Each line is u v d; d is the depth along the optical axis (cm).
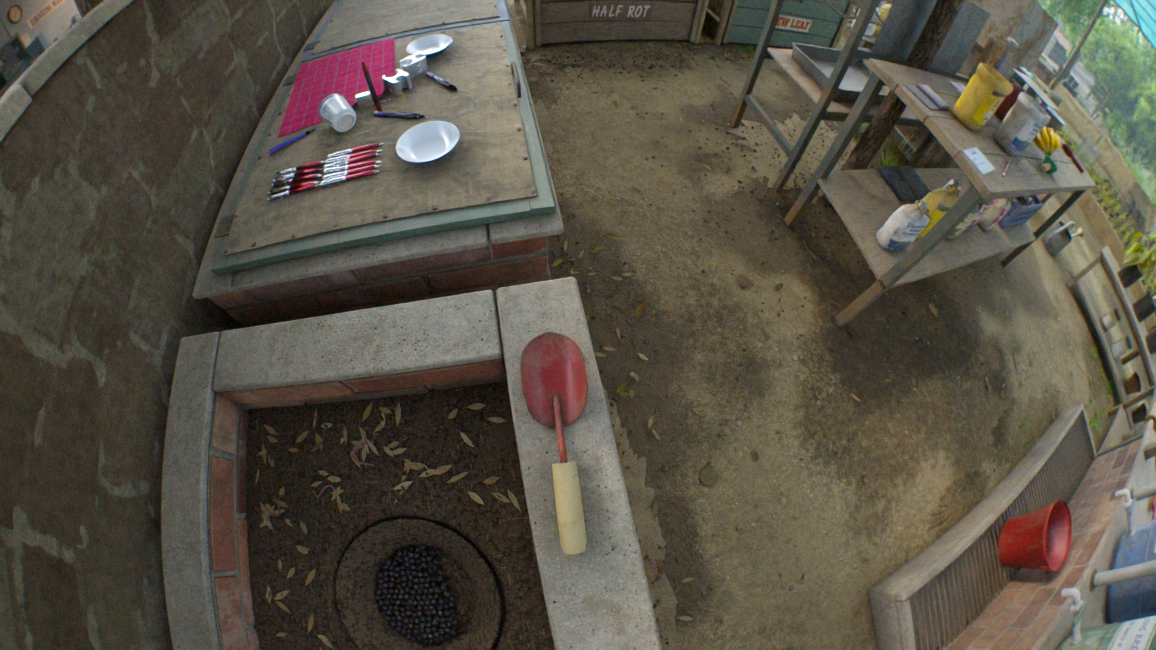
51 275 32.9
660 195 162.9
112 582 27.8
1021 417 102.5
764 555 92.5
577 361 57.7
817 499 99.9
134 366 51.6
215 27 78.8
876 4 85.6
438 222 71.4
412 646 49.0
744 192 165.6
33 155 27.2
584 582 43.9
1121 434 69.3
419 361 60.3
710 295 138.4
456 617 53.0
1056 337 122.5
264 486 58.2
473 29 113.3
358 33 117.5
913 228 100.4
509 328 63.3
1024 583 49.9
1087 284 130.5
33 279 28.6
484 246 73.4
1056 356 116.5
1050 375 111.5
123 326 50.5
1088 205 181.9
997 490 85.7
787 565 90.0
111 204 48.3
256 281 67.7
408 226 70.9
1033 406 104.1
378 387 64.5
